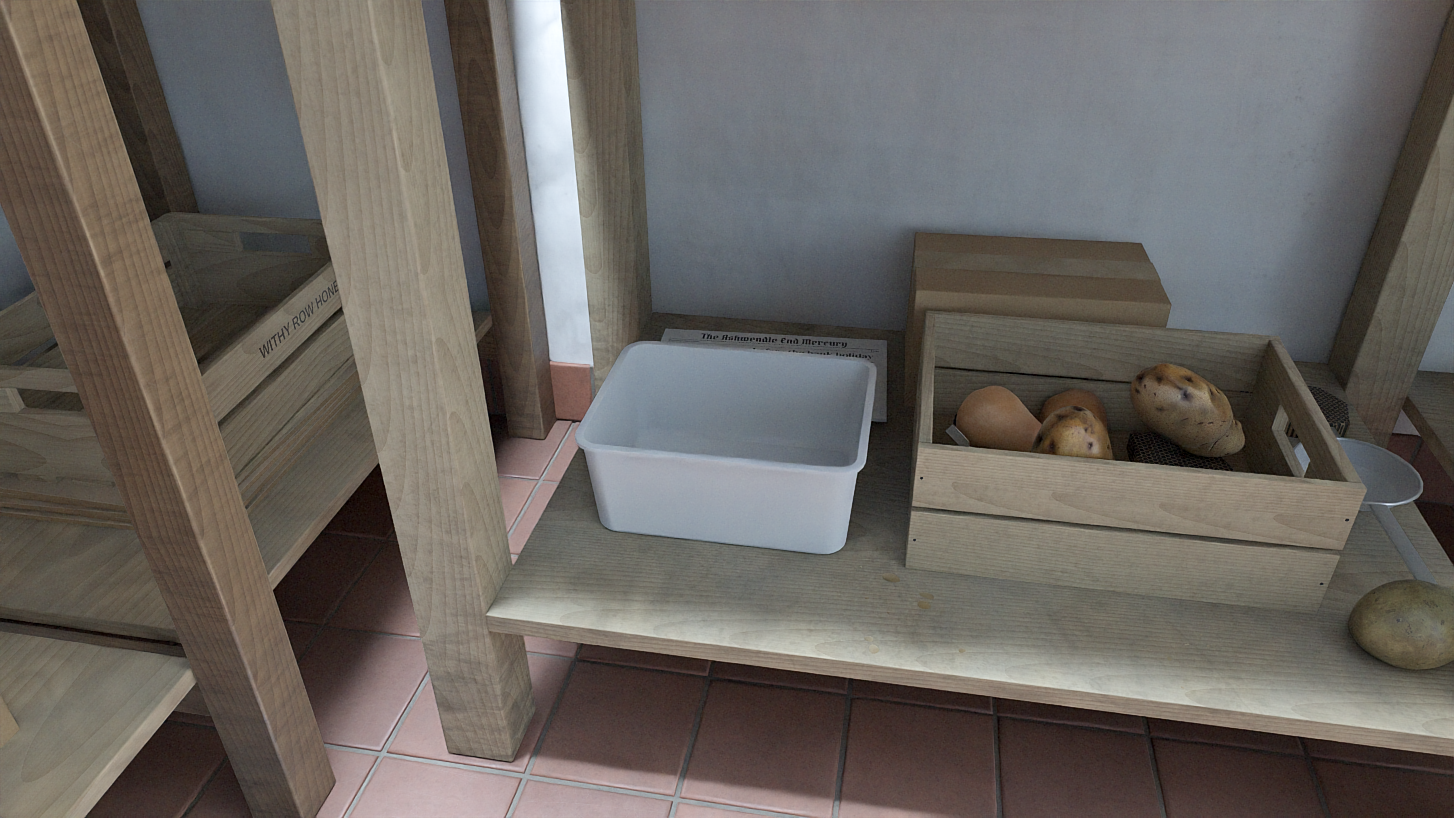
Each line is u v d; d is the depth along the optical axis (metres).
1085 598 0.917
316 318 1.133
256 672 0.849
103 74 1.314
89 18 1.276
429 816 0.962
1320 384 1.231
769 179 1.295
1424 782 0.985
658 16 1.212
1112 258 1.184
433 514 0.852
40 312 1.105
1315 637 0.874
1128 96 1.164
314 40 0.650
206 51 1.342
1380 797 0.972
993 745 1.028
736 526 0.965
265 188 1.436
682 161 1.303
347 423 1.174
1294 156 1.166
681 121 1.276
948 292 1.112
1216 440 0.967
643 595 0.925
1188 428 0.946
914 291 1.142
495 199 1.307
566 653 1.139
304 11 0.641
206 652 0.834
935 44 1.172
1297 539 0.860
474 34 1.198
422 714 1.067
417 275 0.730
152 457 0.726
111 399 0.703
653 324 1.379
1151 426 0.965
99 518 1.014
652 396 1.130
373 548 1.297
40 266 0.652
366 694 1.091
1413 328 1.162
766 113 1.251
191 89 1.375
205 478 0.763
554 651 1.142
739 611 0.906
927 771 1.001
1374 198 1.174
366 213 0.710
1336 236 1.205
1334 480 0.859
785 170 1.285
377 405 0.800
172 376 0.719
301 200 1.435
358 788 0.991
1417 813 0.956
